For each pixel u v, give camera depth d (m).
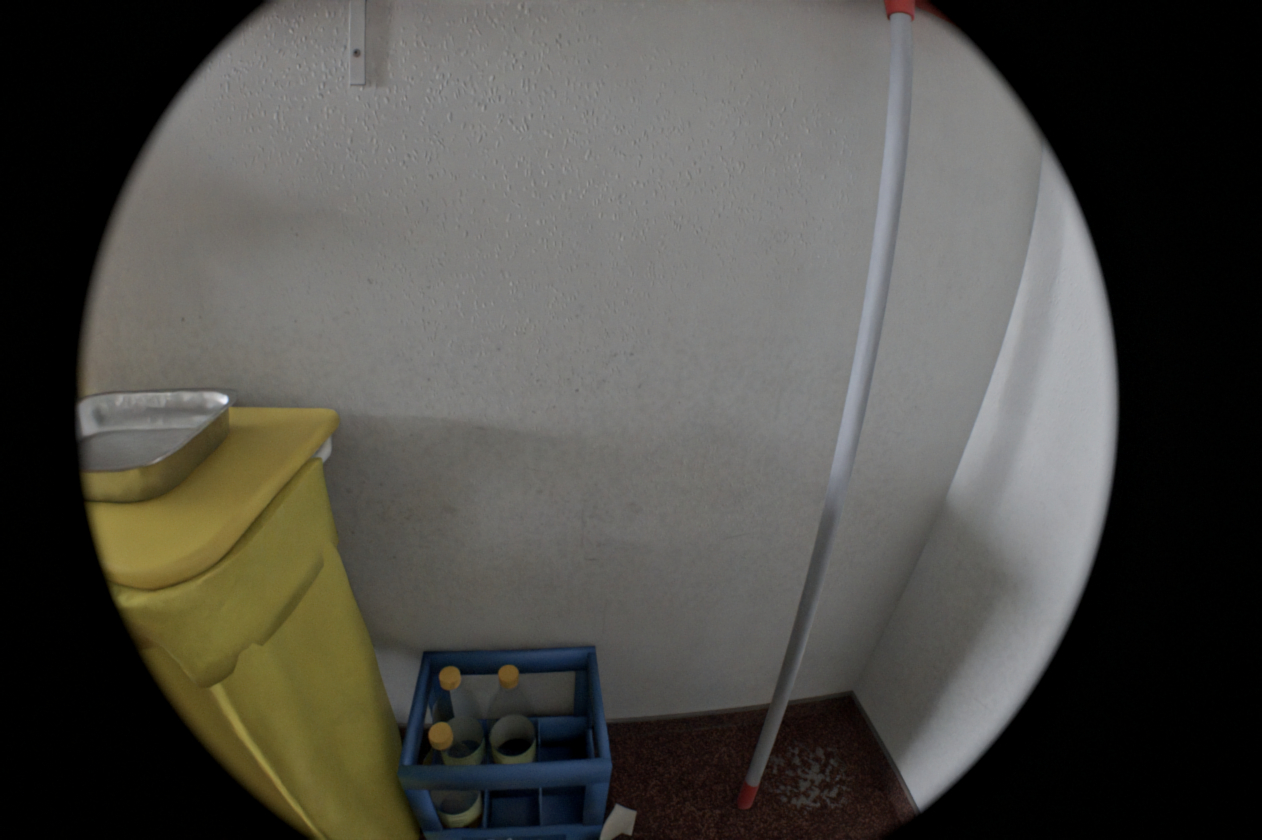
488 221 0.466
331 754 0.437
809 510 0.661
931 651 0.684
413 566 0.631
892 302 0.544
